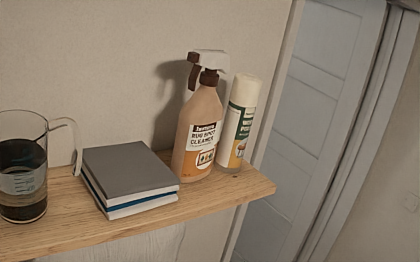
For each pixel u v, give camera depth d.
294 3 0.788
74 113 0.598
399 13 1.334
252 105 0.676
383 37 1.435
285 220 1.996
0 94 0.492
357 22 1.498
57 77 0.547
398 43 1.378
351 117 1.589
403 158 1.525
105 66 0.595
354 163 1.648
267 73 0.854
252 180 0.729
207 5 0.662
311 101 1.779
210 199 0.641
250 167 0.776
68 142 0.616
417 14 1.273
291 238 1.972
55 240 0.458
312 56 1.733
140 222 0.544
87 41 0.552
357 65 1.524
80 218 0.516
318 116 1.757
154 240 0.651
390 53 1.408
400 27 1.355
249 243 2.284
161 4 0.603
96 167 0.569
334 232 1.776
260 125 0.931
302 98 1.822
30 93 0.527
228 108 0.694
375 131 1.536
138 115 0.687
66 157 0.627
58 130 0.592
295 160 1.892
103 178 0.547
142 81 0.657
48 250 0.447
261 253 2.204
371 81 1.523
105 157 0.603
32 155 0.424
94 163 0.578
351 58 1.558
